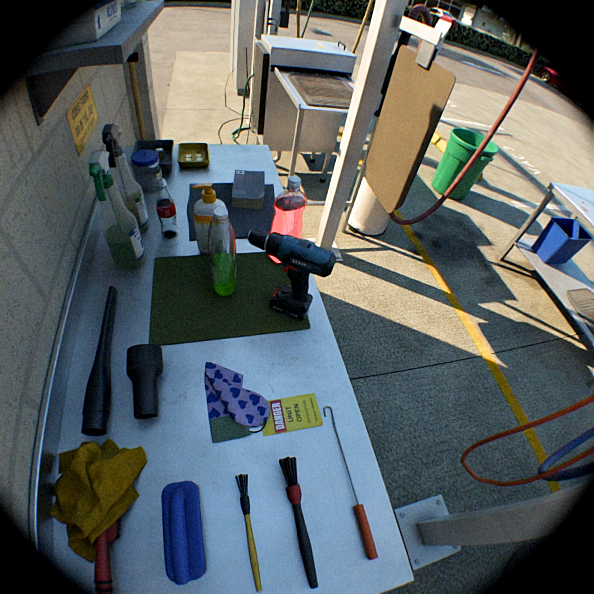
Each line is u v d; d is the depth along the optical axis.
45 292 0.572
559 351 2.007
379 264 2.295
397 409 1.609
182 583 0.372
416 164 1.246
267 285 0.828
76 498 0.458
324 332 0.763
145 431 0.568
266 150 1.302
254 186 1.046
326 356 0.722
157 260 0.832
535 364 1.909
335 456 0.587
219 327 0.728
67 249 0.685
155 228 0.914
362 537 0.504
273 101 2.228
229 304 0.773
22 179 0.497
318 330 0.764
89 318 0.698
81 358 0.636
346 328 1.892
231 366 0.675
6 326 0.438
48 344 0.567
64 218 0.675
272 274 0.856
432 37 0.996
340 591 0.448
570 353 2.010
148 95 1.322
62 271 0.653
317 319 0.784
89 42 0.415
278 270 0.868
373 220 2.369
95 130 0.890
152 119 1.412
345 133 1.636
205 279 0.813
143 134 1.315
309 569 0.453
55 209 0.630
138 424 0.573
